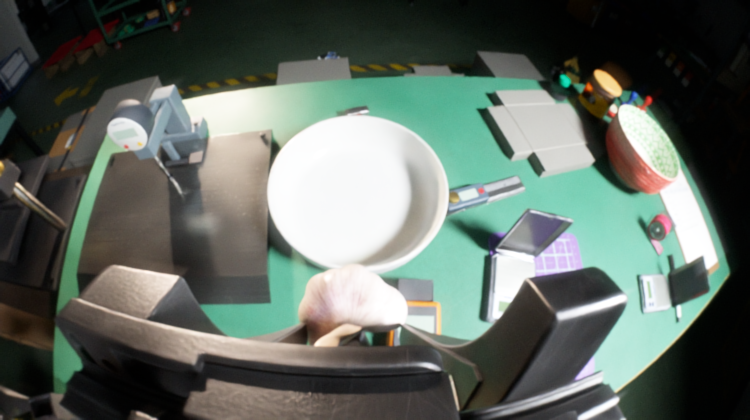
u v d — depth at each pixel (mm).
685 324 283
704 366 665
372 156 475
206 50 2130
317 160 466
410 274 379
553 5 3245
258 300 351
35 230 485
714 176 1582
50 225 456
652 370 798
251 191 425
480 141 513
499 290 348
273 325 336
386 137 466
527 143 487
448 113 550
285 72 1157
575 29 2823
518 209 435
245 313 342
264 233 389
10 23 1718
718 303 880
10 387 534
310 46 2111
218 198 417
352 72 1923
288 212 411
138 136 321
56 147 999
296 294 360
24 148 1560
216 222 395
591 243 398
